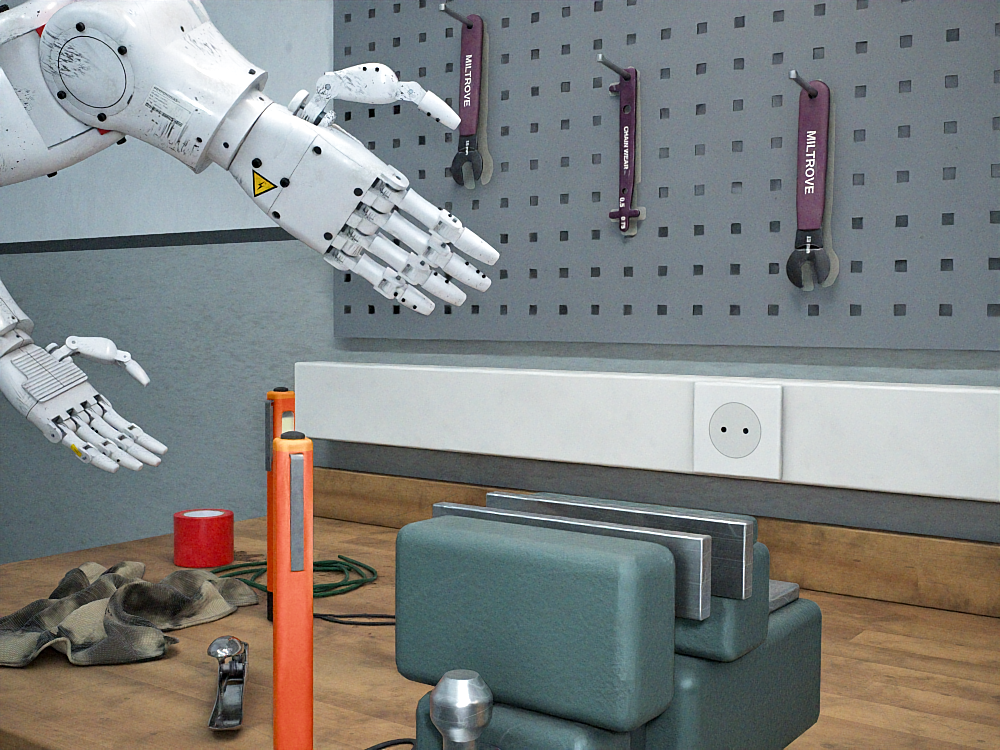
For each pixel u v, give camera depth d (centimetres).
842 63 99.4
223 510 114.1
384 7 129.7
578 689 39.4
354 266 75.7
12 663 78.0
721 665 46.7
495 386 117.8
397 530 129.8
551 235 117.6
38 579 104.5
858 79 98.6
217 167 149.6
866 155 98.4
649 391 107.3
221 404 150.8
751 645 46.5
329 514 136.9
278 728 55.0
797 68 101.7
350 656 81.4
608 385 109.9
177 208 154.6
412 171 128.2
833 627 90.0
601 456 110.7
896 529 99.7
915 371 98.2
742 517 46.1
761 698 50.0
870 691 74.5
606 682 38.8
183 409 155.3
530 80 118.4
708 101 106.9
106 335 164.8
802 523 102.6
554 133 116.9
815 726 68.0
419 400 123.8
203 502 153.6
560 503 48.6
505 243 121.0
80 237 167.7
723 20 105.7
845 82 99.3
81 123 72.2
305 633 54.9
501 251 121.4
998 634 88.3
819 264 99.4
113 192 162.7
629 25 111.4
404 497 129.8
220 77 69.1
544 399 114.3
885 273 97.8
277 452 54.3
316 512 138.1
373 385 127.7
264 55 143.7
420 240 73.9
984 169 92.9
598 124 115.7
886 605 97.1
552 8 116.6
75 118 72.0
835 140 100.0
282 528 54.4
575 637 39.4
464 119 121.4
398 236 74.0
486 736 41.2
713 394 102.5
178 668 78.3
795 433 99.1
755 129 104.2
